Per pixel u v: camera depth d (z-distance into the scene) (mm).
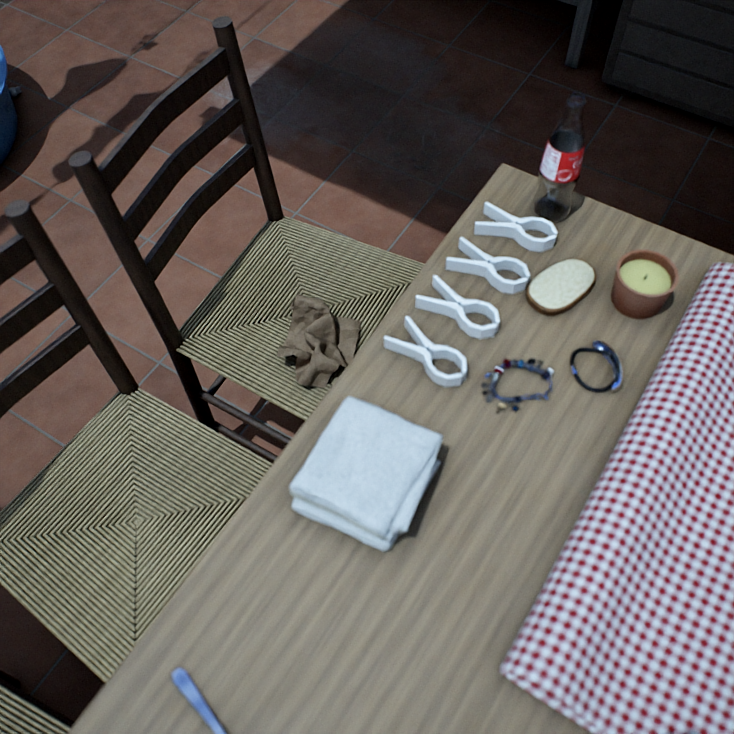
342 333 1458
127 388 1394
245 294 1523
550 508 960
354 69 2592
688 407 979
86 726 839
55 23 2772
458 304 1105
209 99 2528
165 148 2407
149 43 2696
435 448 951
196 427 1370
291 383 1410
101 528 1276
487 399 1043
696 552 915
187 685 856
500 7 2759
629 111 2447
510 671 831
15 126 2443
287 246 1591
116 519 1282
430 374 1060
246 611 901
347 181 2311
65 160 2389
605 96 2488
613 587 865
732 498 950
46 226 2243
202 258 2163
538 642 837
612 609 858
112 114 2499
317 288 1530
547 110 2459
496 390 1053
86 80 2595
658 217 2204
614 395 1044
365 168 2339
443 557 930
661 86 2371
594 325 1107
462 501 968
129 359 1987
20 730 1108
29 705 1130
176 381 1948
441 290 1134
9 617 1641
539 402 1041
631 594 875
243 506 971
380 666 865
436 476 987
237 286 1538
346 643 879
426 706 841
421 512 961
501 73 2562
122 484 1317
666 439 954
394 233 2196
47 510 1291
